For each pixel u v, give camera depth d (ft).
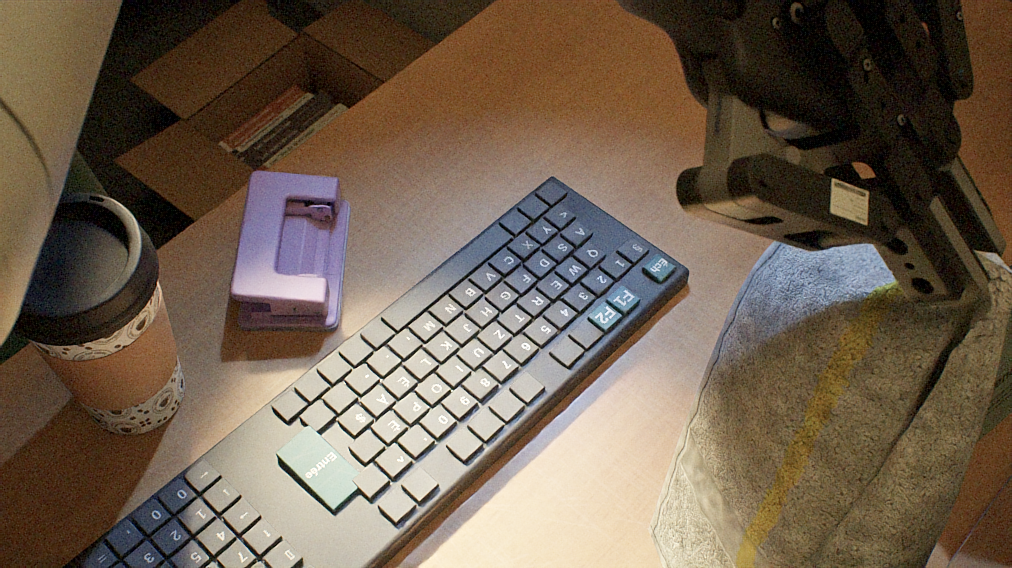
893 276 1.195
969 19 3.179
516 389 2.405
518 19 3.142
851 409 1.272
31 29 0.648
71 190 3.831
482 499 2.329
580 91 2.991
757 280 1.423
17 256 0.634
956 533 2.307
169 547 2.207
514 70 3.030
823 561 1.330
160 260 2.654
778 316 1.350
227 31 5.641
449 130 2.903
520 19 3.142
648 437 2.417
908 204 1.014
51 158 0.671
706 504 1.603
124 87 6.300
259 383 2.473
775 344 1.357
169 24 6.592
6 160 0.616
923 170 1.081
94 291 2.016
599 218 2.701
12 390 2.451
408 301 2.548
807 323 1.284
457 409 2.380
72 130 0.711
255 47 5.589
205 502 2.276
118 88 6.295
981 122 2.956
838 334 1.243
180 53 5.544
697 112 2.956
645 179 2.824
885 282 1.191
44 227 0.685
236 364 2.499
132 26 6.576
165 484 2.334
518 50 3.073
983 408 1.203
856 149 0.998
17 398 2.440
